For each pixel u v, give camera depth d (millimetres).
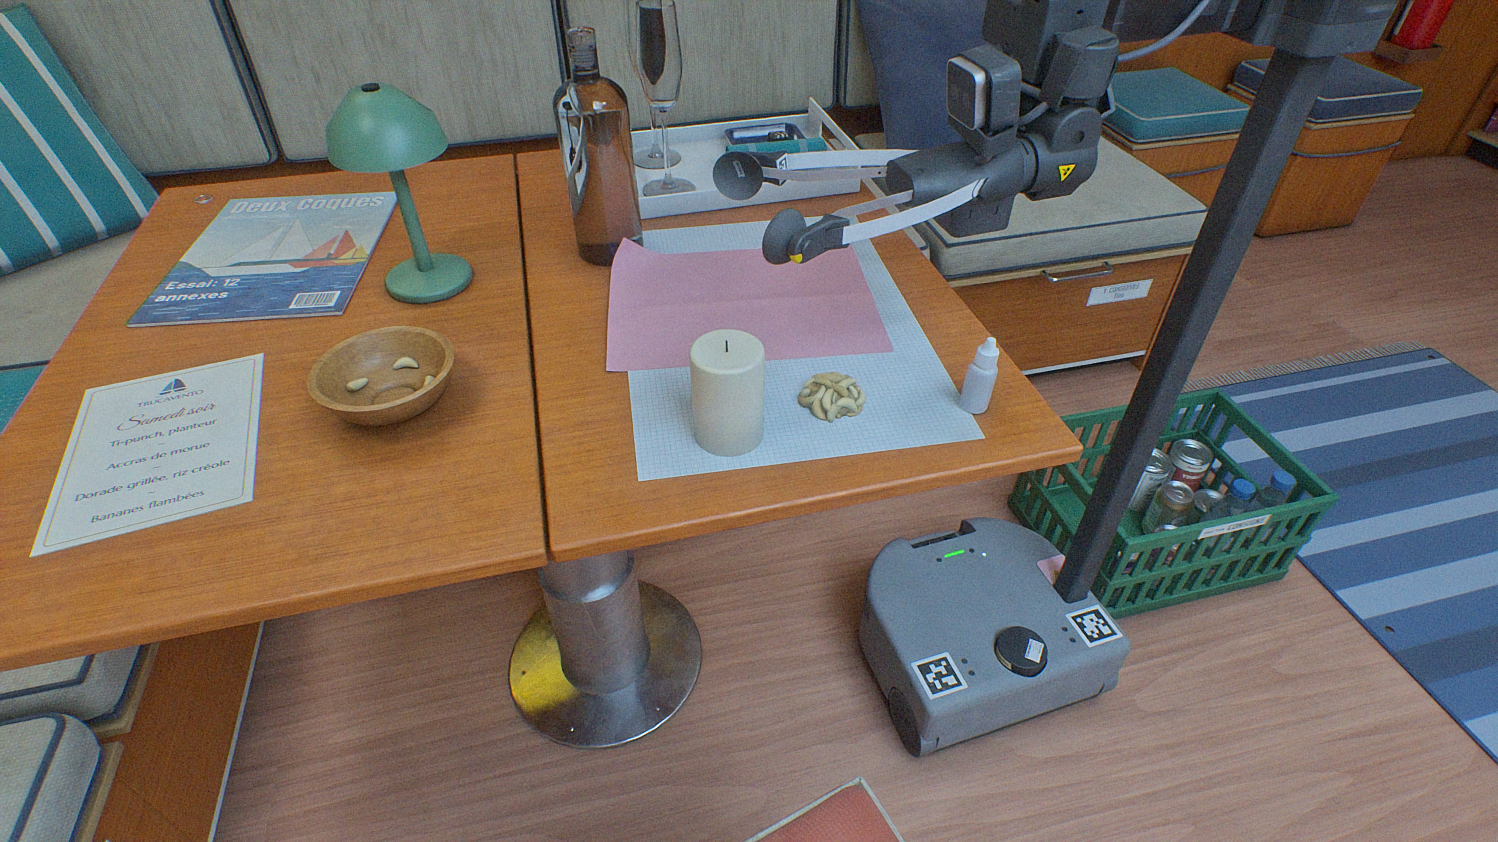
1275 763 1202
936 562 1286
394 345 727
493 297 848
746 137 1141
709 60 1737
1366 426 1766
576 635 1175
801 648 1350
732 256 911
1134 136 2065
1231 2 675
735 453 662
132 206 1478
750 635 1369
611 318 813
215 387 731
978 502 1602
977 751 1216
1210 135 2122
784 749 1218
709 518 615
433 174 1076
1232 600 1425
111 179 1447
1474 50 2617
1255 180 773
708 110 1799
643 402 718
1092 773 1191
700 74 1748
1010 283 1646
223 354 771
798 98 1838
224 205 1007
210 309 821
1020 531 1336
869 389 732
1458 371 1916
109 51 1469
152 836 949
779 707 1270
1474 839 1121
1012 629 1174
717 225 968
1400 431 1754
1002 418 702
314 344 784
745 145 1041
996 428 692
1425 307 2135
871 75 1846
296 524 609
